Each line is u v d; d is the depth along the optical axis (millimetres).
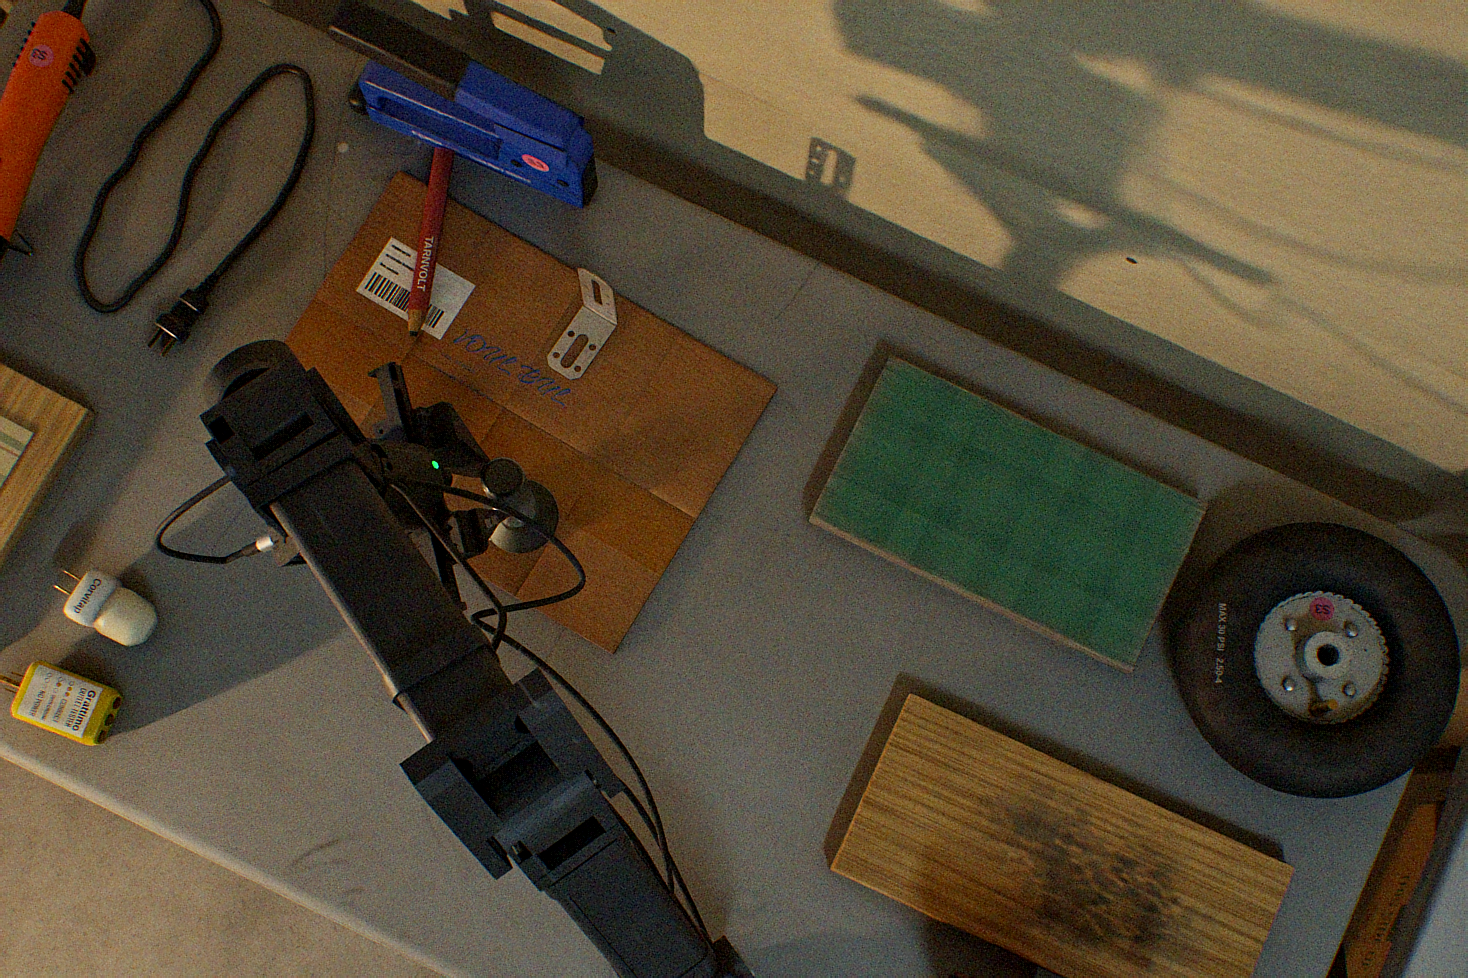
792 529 1323
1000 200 1250
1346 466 1416
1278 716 1253
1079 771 1277
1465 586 1324
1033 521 1307
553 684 1301
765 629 1311
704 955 1104
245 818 1282
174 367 1337
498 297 1346
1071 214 1220
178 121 1370
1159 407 1481
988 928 1258
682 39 1240
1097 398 1344
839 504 1307
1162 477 1334
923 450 1315
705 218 1363
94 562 1312
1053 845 1268
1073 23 995
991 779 1276
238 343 1341
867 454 1314
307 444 963
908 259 1428
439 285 1347
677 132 1400
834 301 1353
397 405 1155
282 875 1276
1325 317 1191
